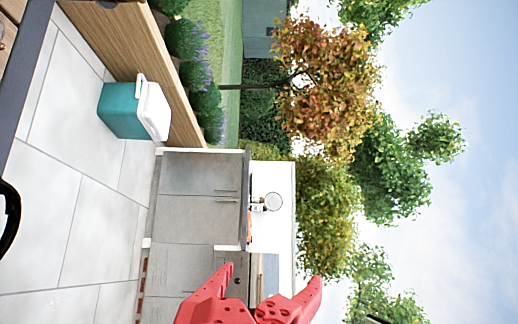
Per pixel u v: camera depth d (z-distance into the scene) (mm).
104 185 2002
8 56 325
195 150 2944
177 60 2344
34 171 1379
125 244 2338
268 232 3300
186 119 2652
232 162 2883
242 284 2538
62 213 1580
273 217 3351
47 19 380
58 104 1528
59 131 1541
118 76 2071
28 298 1368
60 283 1581
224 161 2886
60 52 1535
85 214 1789
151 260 2604
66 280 1629
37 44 364
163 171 2856
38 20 365
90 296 1867
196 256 2614
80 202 1736
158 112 1993
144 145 2671
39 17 367
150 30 1656
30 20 353
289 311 174
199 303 184
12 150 1256
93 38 1728
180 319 173
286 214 3362
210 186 2810
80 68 1704
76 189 1695
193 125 2766
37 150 1395
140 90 1923
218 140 3549
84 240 1786
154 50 1808
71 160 1644
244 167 2892
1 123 317
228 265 245
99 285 1969
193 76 2378
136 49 1804
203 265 2590
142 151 2629
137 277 2588
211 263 2596
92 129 1840
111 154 2083
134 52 1831
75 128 1672
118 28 1648
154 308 2482
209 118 3066
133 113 1868
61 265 1584
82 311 1787
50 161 1481
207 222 2706
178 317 175
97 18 1586
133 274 2503
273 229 3310
